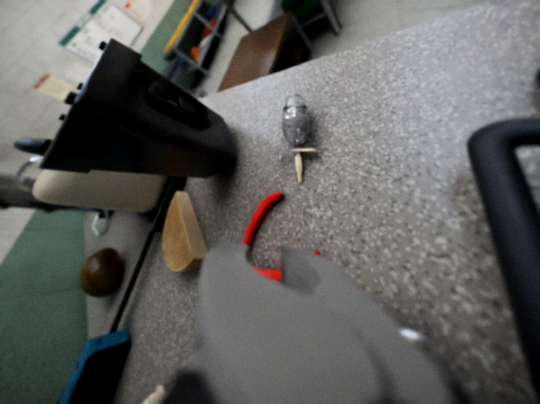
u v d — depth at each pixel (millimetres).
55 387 291
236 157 298
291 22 1593
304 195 194
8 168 1484
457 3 947
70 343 359
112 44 186
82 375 229
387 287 125
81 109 125
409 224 132
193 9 2974
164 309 257
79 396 224
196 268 251
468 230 113
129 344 267
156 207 356
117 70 168
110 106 139
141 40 2739
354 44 1287
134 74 191
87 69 2228
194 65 2887
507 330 92
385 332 51
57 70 2034
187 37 3346
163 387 187
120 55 185
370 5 1352
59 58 2057
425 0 1075
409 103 166
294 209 195
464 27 164
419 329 109
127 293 301
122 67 176
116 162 188
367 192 157
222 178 302
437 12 996
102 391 239
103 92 142
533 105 118
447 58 162
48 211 512
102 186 290
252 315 54
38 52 1942
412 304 115
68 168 167
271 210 213
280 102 289
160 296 274
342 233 156
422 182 137
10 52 1802
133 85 181
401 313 116
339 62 245
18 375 292
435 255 117
